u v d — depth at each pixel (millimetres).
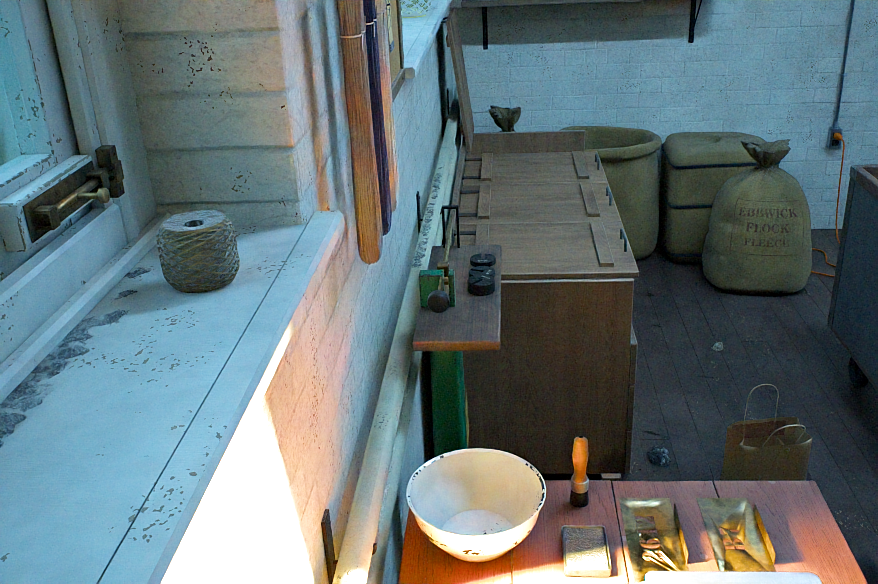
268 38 1074
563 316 2483
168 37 1084
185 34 1083
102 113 1019
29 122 957
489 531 1408
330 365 1341
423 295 1802
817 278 4025
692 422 3007
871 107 4296
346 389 1467
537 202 2993
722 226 3822
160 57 1093
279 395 1045
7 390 786
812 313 3707
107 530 618
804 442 2409
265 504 979
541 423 2640
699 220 4109
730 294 3912
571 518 1436
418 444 2571
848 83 4255
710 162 3997
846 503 2582
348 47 1209
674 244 4185
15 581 574
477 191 3122
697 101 4341
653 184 4132
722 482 1502
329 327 1337
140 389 796
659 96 4343
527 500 1416
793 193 3708
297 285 993
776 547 1350
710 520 1413
